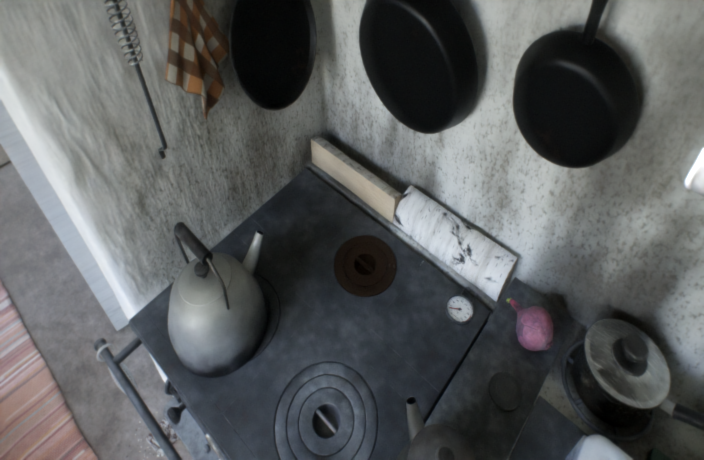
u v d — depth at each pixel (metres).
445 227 0.990
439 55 0.732
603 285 0.831
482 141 0.872
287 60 0.937
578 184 0.770
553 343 0.878
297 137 1.130
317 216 1.085
